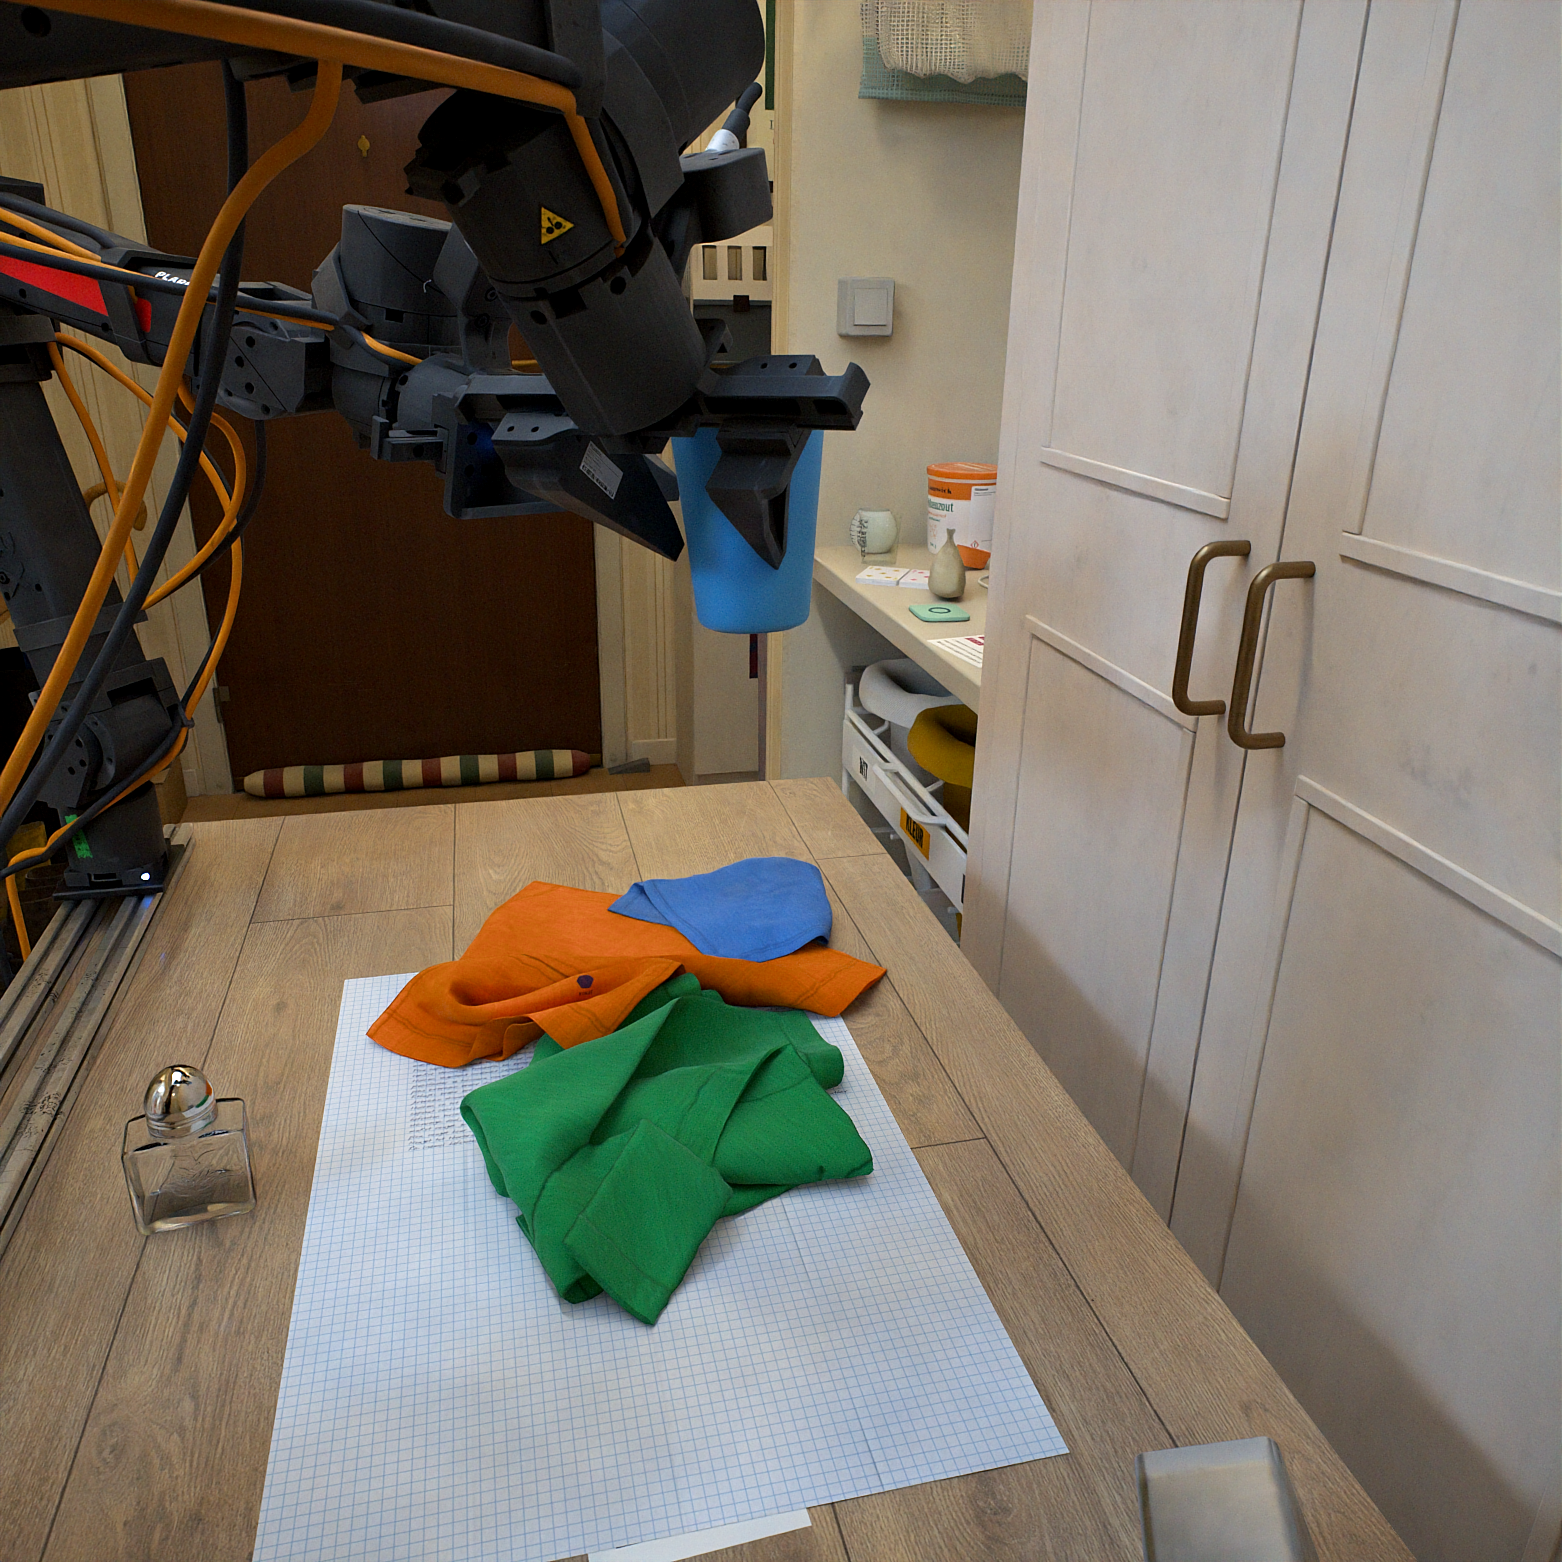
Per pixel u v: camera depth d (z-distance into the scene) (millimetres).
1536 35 499
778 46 1621
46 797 821
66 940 791
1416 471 579
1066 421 915
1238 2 684
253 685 3092
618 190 377
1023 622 1013
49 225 691
